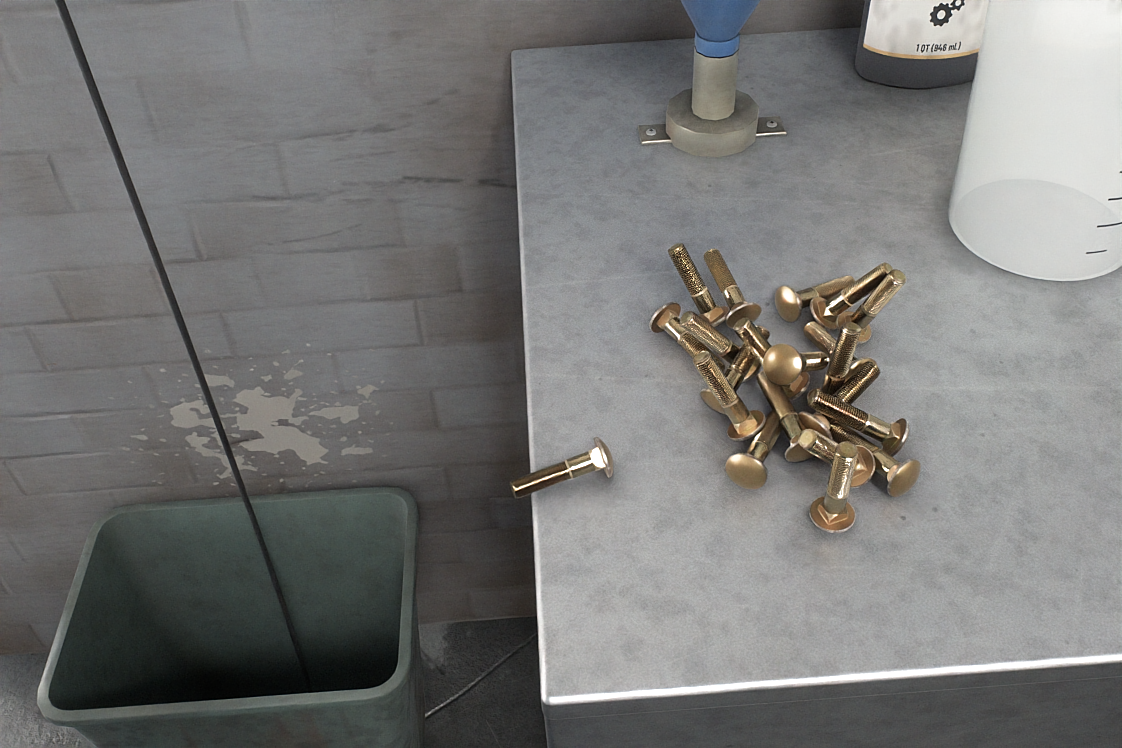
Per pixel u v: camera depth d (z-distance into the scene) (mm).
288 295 1117
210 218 1044
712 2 716
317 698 1056
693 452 597
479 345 1184
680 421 614
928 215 740
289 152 998
